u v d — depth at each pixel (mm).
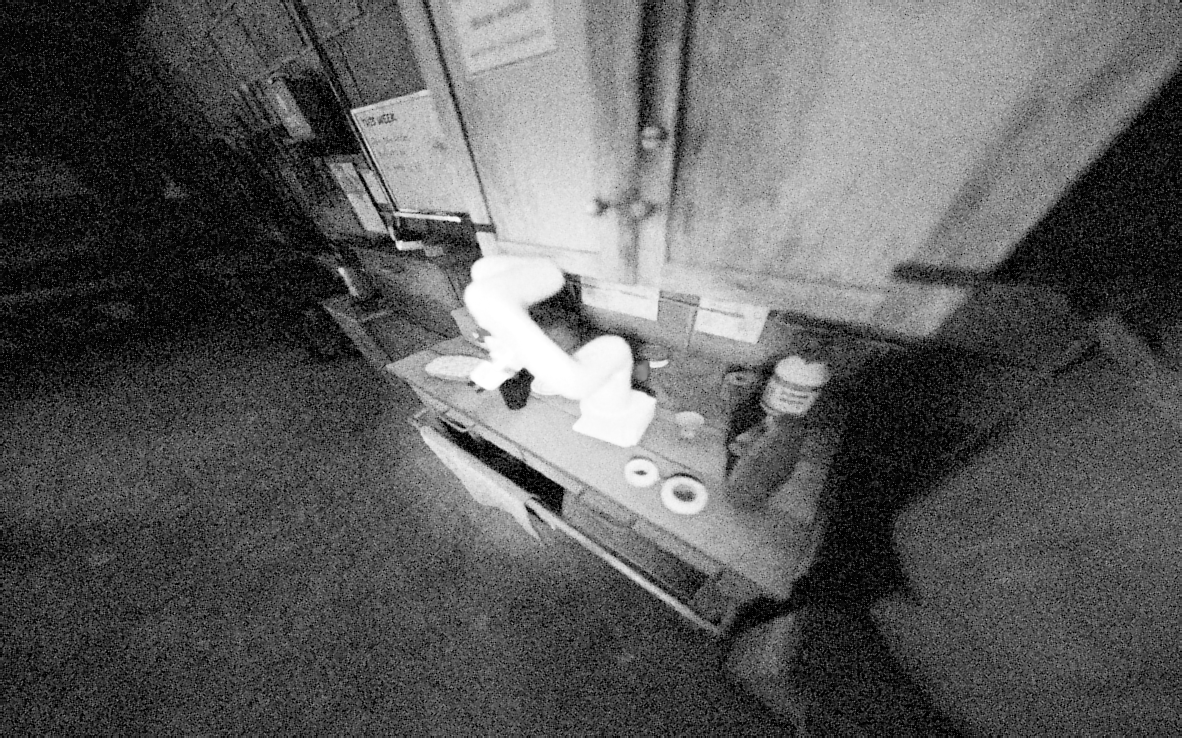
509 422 744
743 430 690
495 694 901
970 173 295
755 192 398
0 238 2470
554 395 822
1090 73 231
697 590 910
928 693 462
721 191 418
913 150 305
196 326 3147
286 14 1021
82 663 1002
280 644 1019
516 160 569
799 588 692
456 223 1218
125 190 2774
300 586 1159
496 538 1273
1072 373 373
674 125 396
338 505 1432
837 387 772
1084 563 273
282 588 1157
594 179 508
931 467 500
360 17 865
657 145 417
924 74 275
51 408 2160
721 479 590
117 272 2859
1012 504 332
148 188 2853
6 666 1005
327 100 1184
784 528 509
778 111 340
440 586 1138
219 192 3013
